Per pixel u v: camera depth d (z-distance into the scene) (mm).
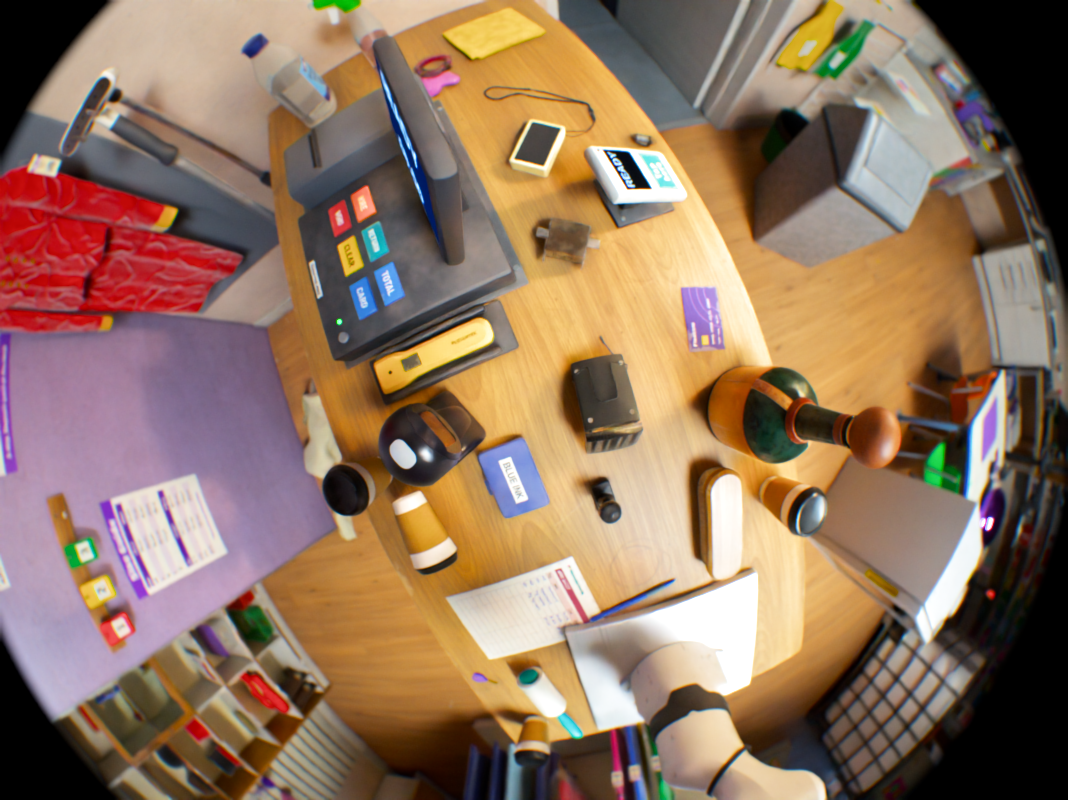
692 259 397
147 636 405
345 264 402
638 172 328
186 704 647
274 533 1116
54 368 348
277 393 1442
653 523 427
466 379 447
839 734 743
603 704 438
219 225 697
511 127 414
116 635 293
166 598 543
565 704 438
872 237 659
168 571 598
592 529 439
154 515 632
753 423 295
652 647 420
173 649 926
